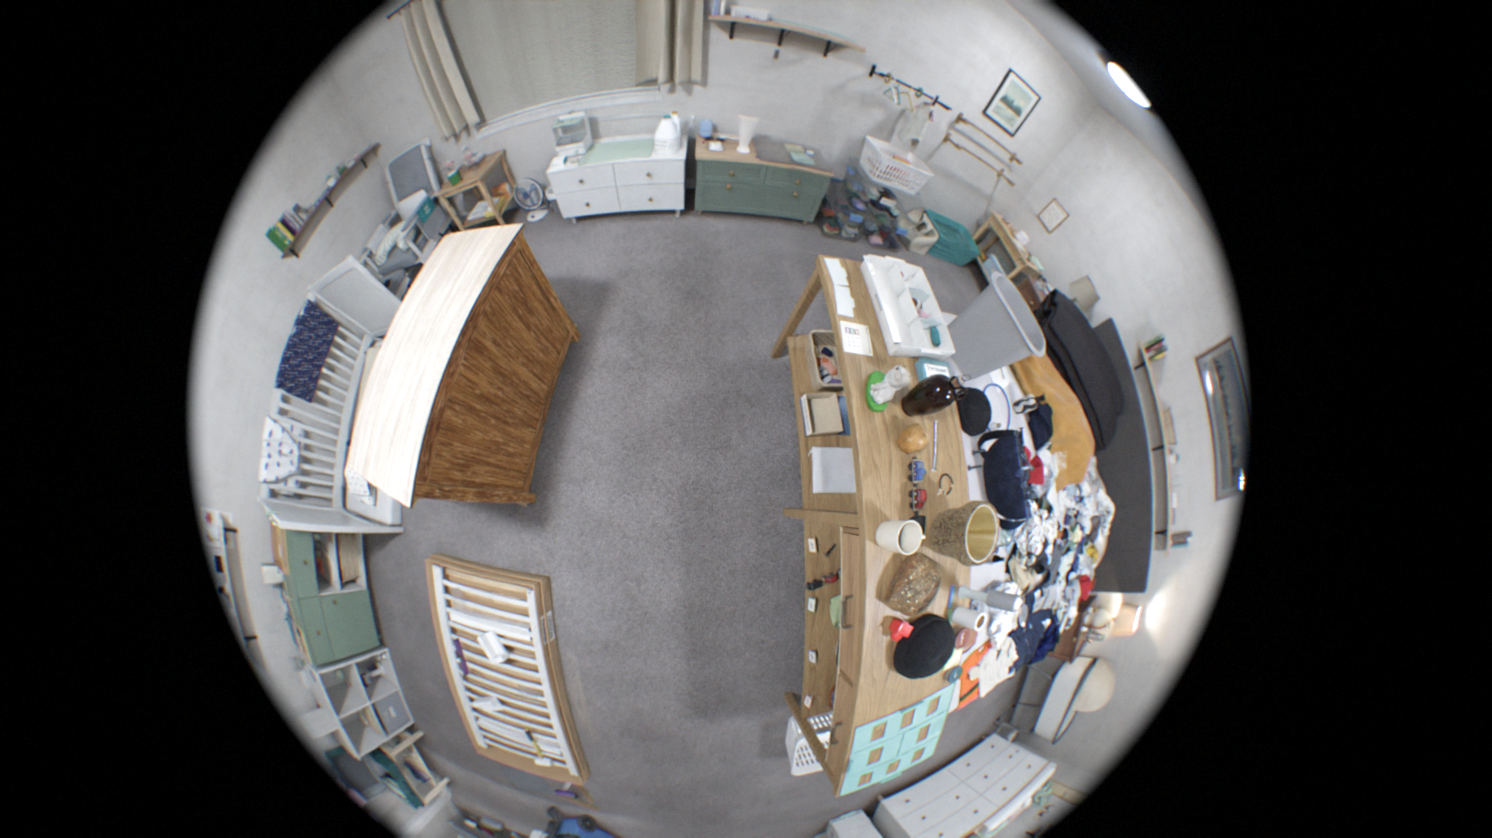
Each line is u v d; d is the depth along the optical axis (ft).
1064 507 2.950
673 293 5.403
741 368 5.086
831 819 2.160
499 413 3.060
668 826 2.069
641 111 4.160
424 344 2.043
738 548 4.272
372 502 3.060
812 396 4.064
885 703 1.654
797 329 5.424
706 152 4.520
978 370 3.005
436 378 1.971
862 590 2.038
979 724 2.986
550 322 3.893
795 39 2.451
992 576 2.555
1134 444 2.110
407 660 2.575
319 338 2.255
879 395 2.283
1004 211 5.250
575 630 3.625
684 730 3.212
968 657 2.194
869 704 1.657
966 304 6.420
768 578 4.172
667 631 3.797
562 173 4.265
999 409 3.261
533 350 3.606
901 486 2.263
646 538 4.191
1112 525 2.437
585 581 3.893
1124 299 2.091
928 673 1.512
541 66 2.467
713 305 5.399
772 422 4.870
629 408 4.718
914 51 1.952
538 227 5.751
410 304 2.151
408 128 2.080
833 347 4.451
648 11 1.754
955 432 2.468
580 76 3.027
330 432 2.944
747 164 4.643
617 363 4.912
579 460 4.410
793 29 1.982
